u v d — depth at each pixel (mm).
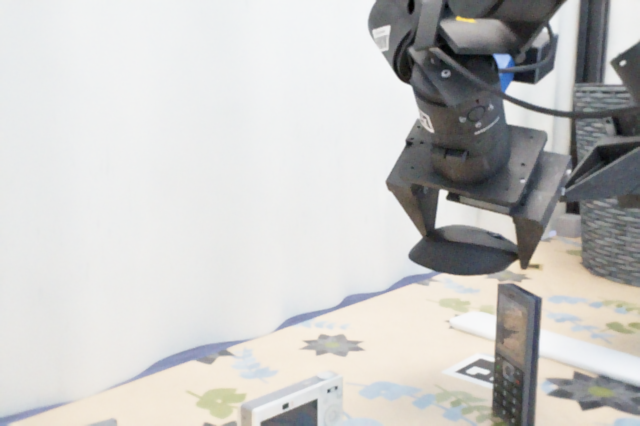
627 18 1274
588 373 686
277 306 806
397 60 539
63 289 602
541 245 1230
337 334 787
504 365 579
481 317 823
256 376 674
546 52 569
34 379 603
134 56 644
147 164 673
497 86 476
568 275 1037
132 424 579
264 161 754
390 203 954
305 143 821
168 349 722
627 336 788
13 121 561
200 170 719
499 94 445
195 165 715
